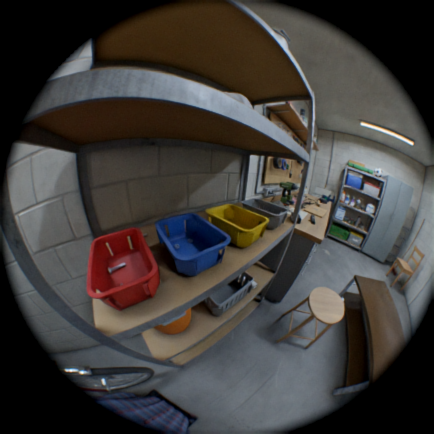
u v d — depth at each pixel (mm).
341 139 1882
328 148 2217
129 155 397
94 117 111
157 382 339
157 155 481
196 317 546
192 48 188
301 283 1359
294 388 293
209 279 320
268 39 123
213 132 376
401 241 1069
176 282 297
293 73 272
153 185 522
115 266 279
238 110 163
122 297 177
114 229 450
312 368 412
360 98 539
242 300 667
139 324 173
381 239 1394
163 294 257
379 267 1308
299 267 866
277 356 609
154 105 146
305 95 410
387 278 986
